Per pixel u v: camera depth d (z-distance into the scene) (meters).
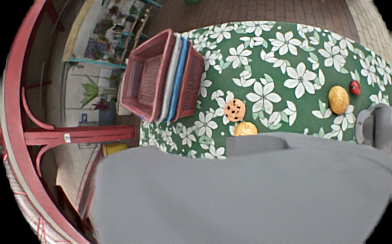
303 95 0.246
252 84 0.342
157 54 0.495
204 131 0.457
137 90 0.626
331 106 0.182
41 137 0.715
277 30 0.269
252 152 0.069
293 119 0.267
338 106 0.159
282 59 0.275
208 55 0.442
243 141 0.077
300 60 0.240
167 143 0.608
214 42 0.423
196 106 0.482
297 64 0.248
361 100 0.111
